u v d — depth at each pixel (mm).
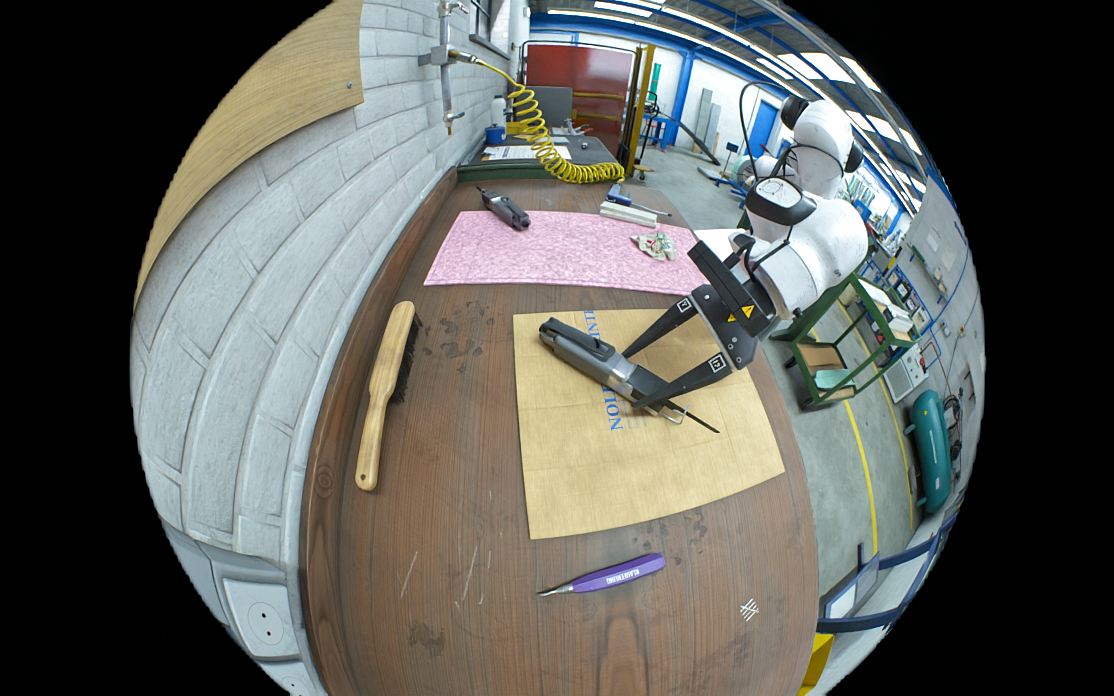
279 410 211
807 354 1406
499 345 436
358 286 388
